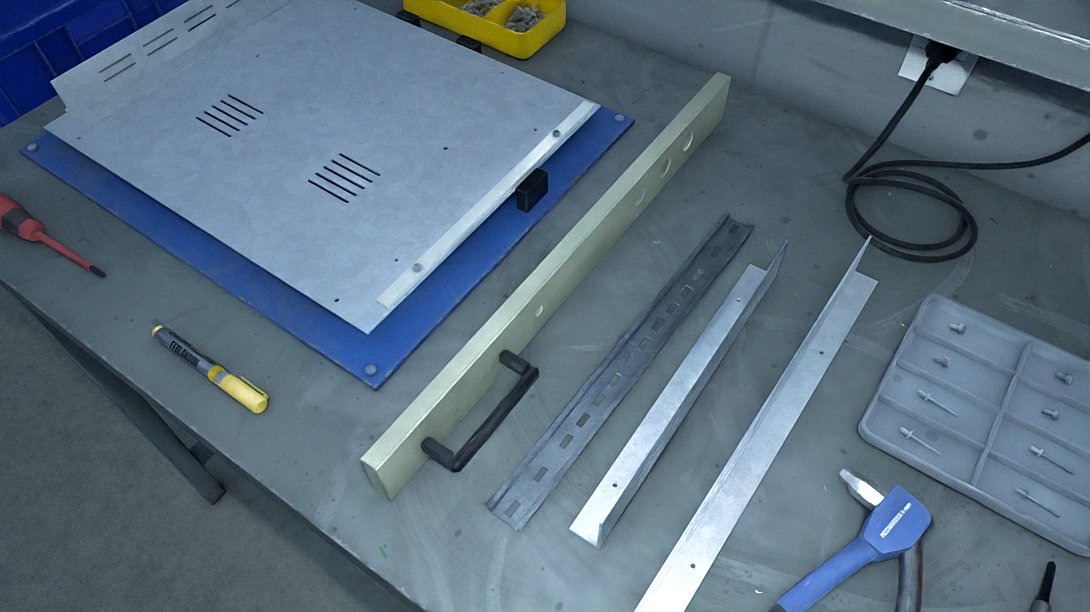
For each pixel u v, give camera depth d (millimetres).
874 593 570
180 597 1412
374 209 772
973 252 766
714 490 604
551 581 579
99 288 758
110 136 845
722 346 658
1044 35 454
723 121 892
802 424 655
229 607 1400
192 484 1444
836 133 876
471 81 893
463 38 937
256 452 648
